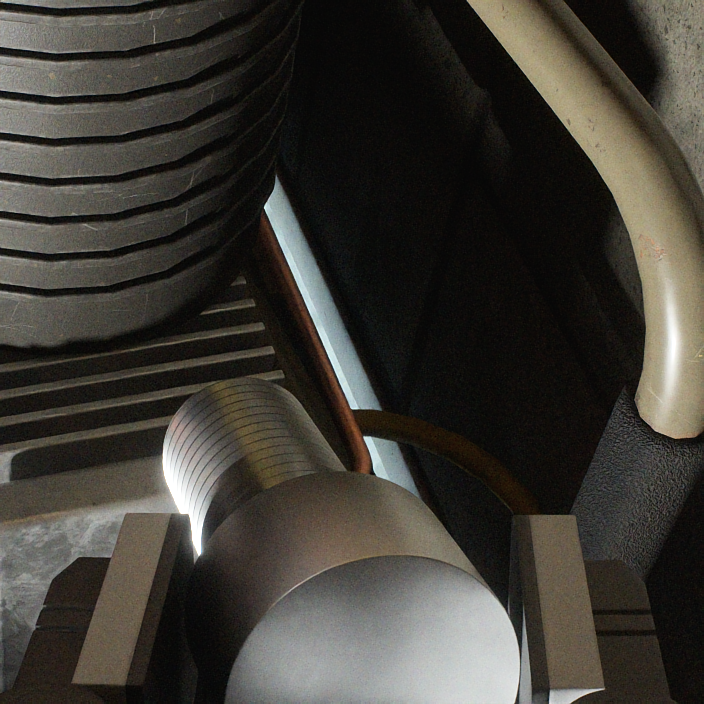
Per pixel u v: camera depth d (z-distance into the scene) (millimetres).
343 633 160
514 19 448
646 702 143
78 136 491
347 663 162
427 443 840
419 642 163
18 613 564
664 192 413
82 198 511
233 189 548
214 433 204
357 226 1029
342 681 162
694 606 711
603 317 748
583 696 147
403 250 964
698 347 418
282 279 645
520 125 792
